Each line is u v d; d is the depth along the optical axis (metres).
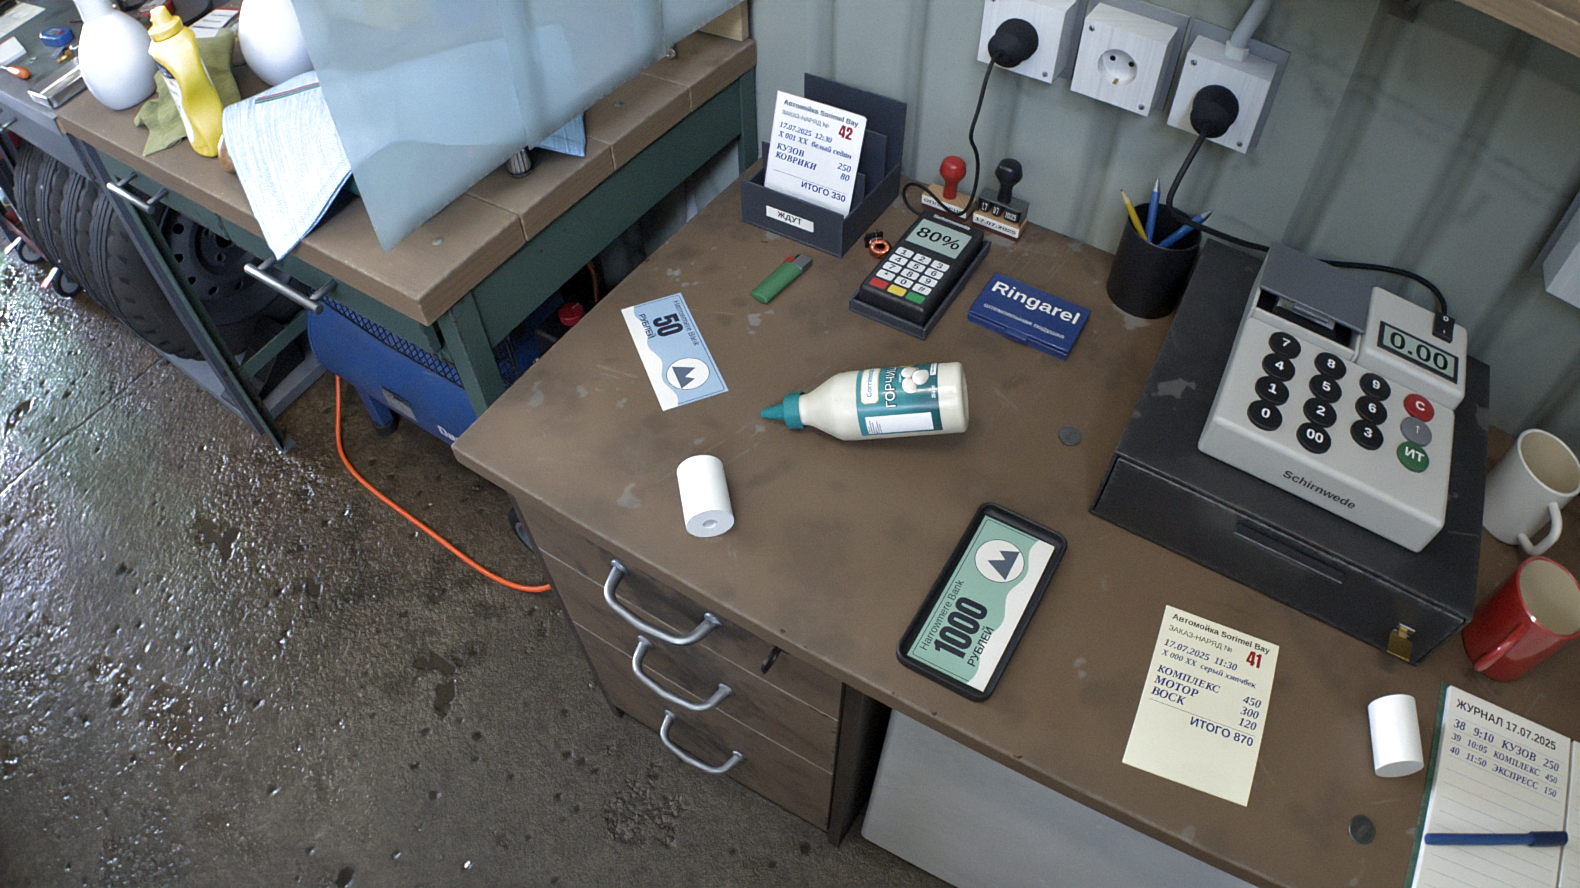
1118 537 0.760
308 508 1.661
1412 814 0.596
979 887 1.154
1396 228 0.777
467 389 0.909
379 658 1.471
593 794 1.341
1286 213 0.839
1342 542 0.648
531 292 0.904
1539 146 0.634
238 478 1.704
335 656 1.469
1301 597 0.694
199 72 0.835
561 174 0.863
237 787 1.306
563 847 1.286
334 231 0.817
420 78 0.894
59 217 1.575
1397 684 0.666
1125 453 0.701
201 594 1.532
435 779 1.342
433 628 1.511
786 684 0.855
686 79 0.978
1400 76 0.675
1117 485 0.726
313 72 0.946
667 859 1.281
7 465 1.714
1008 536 0.755
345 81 0.914
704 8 1.023
